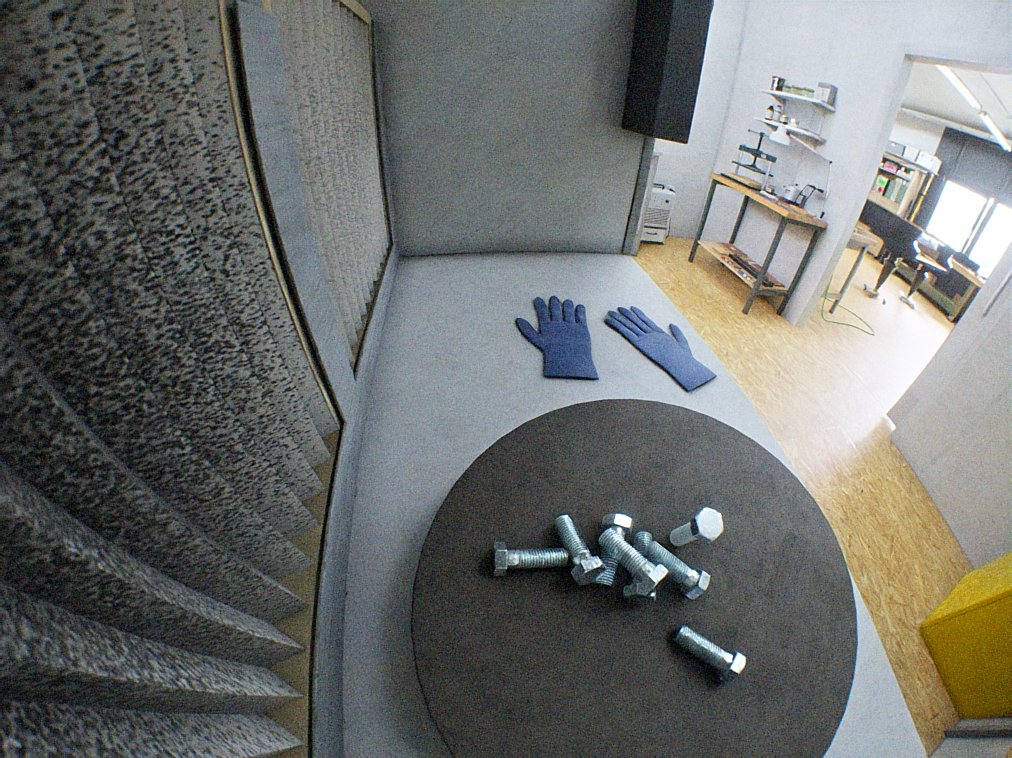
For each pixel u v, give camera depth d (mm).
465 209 760
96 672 53
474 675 205
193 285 154
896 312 2773
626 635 225
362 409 447
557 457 348
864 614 245
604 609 241
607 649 218
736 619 224
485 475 331
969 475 870
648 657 211
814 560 251
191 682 98
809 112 1582
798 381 1748
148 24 75
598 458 347
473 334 600
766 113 1883
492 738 172
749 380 1735
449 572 262
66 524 70
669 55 435
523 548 280
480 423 463
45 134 52
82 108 57
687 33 402
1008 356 681
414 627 228
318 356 310
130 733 60
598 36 509
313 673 197
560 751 164
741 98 2167
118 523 99
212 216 163
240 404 215
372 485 389
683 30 399
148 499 106
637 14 465
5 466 53
